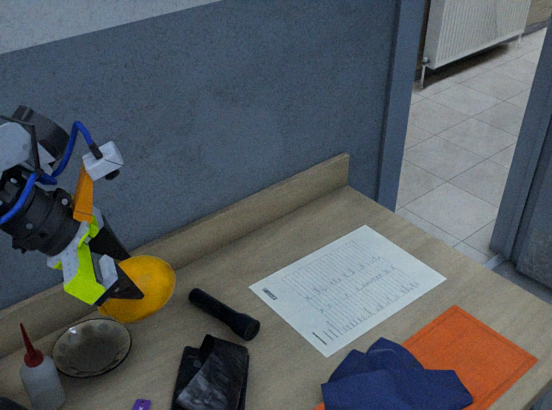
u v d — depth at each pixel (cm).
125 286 65.4
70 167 90.5
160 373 94.2
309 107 119.0
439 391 89.9
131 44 87.7
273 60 107.1
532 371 94.6
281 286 110.0
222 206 115.9
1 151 55.3
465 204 281.5
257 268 113.9
